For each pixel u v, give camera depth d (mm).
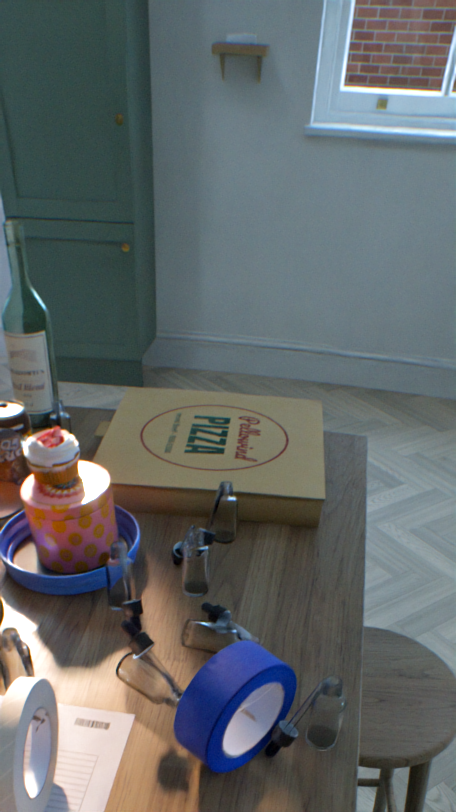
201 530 858
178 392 1114
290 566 879
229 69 2609
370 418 3230
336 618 815
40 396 1069
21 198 2749
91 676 740
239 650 601
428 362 3330
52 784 644
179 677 743
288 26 2497
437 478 2872
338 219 2932
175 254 3151
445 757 1873
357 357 3374
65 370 3359
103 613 807
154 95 2703
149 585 844
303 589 849
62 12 2318
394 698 1103
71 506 775
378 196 2840
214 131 2761
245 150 2793
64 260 2920
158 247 3138
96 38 2349
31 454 780
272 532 928
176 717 608
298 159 2788
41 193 2730
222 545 904
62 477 798
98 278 2960
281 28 2504
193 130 2769
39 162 2648
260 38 2532
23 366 1028
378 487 2794
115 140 2549
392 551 2494
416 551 2502
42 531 806
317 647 781
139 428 1022
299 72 2582
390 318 3215
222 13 2501
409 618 2248
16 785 538
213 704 581
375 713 1080
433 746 1038
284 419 1058
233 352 3458
